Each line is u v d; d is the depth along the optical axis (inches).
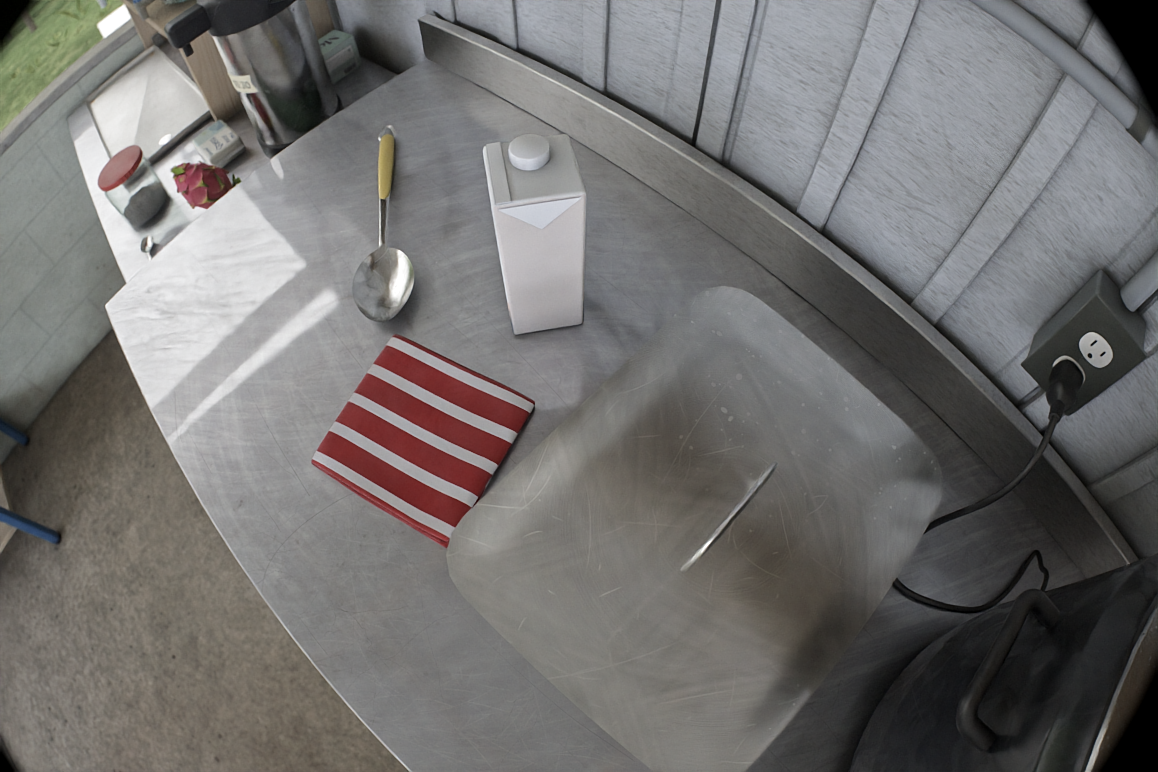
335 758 46.06
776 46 16.82
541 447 17.07
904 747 12.35
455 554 15.86
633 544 15.70
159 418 22.08
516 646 14.80
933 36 12.02
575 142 27.61
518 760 16.83
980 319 17.81
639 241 24.94
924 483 16.13
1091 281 11.93
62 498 56.50
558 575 15.41
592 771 16.62
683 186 24.45
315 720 47.61
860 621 14.62
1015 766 7.47
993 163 13.39
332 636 18.56
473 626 18.76
